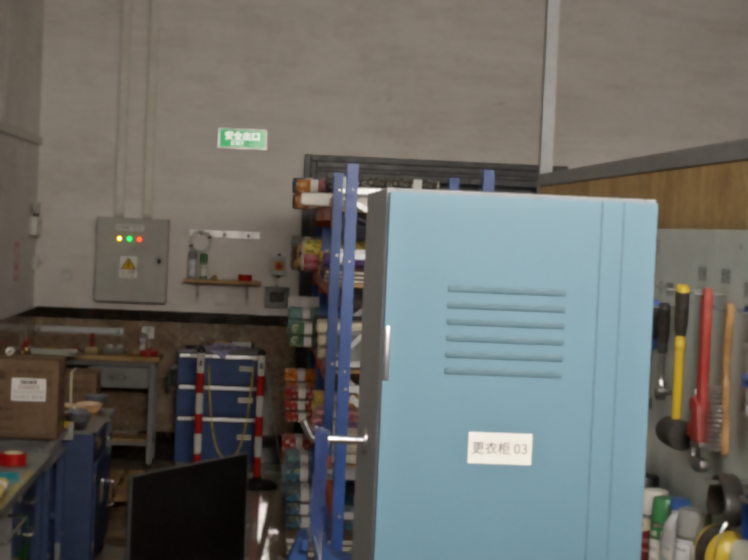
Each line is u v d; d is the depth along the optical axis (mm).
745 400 2556
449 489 1673
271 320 11092
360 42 11096
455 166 11132
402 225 1659
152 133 10970
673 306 3103
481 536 1678
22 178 10258
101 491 7424
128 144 11003
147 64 10992
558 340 1674
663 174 3366
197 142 11037
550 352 1676
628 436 1685
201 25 11009
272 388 11120
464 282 1666
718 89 11298
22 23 9994
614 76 11239
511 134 11199
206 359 10655
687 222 3160
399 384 1665
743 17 11292
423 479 1671
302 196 7112
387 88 11122
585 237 1674
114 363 10701
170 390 11068
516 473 1678
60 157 10971
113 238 10861
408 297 1662
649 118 11269
